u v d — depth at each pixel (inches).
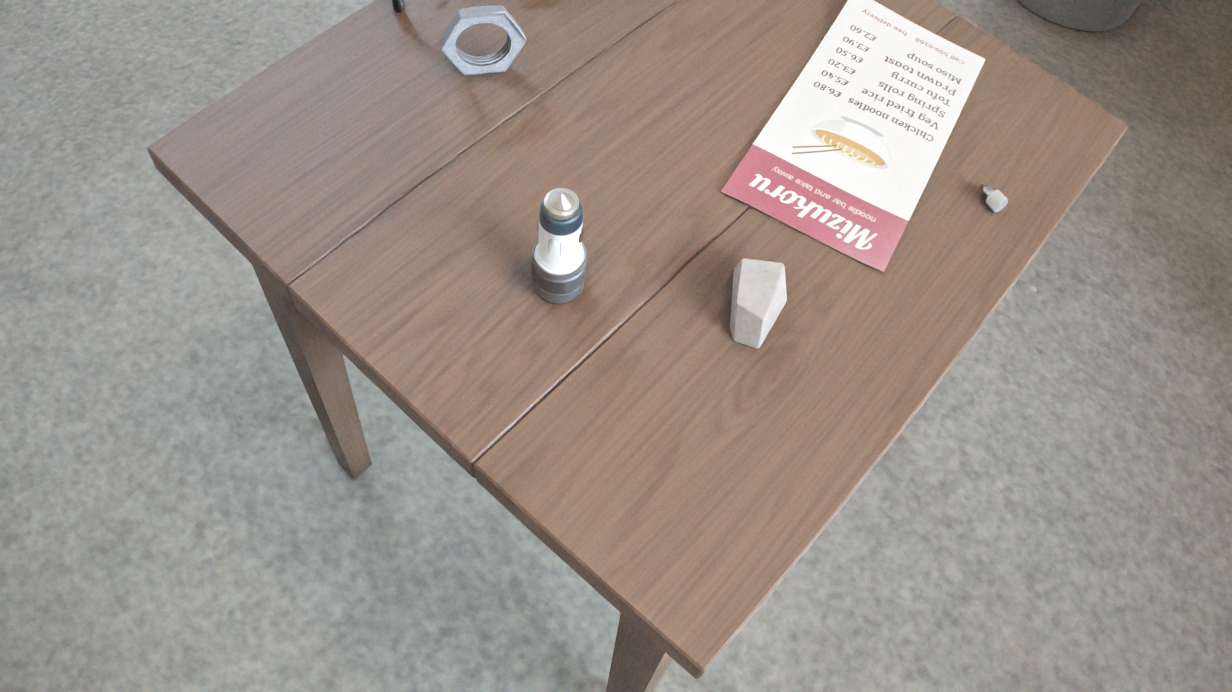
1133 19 53.98
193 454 35.40
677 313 19.15
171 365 37.23
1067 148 22.57
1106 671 33.76
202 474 35.03
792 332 19.14
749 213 20.60
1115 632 34.56
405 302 18.80
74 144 42.69
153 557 33.23
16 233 39.88
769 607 34.27
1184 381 40.73
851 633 33.96
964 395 39.43
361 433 33.41
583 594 34.01
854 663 33.40
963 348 19.31
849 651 33.62
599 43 22.96
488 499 35.55
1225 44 53.82
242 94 21.33
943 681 33.25
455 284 19.10
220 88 45.05
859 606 34.50
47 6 47.47
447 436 17.43
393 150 20.75
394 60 22.18
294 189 20.02
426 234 19.66
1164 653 34.23
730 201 20.72
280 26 47.54
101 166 42.12
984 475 37.60
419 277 19.12
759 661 33.23
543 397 18.03
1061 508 37.09
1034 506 37.05
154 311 38.43
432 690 31.84
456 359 18.24
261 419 36.39
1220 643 34.56
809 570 35.09
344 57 22.14
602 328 18.84
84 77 44.93
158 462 35.10
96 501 34.07
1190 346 41.76
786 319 19.29
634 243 19.94
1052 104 23.34
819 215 20.69
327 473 35.52
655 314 19.10
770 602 34.36
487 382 18.05
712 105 22.17
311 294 18.72
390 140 20.89
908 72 23.29
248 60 46.14
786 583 34.77
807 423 18.13
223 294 39.11
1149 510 37.32
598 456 17.47
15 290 38.39
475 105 21.60
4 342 37.09
